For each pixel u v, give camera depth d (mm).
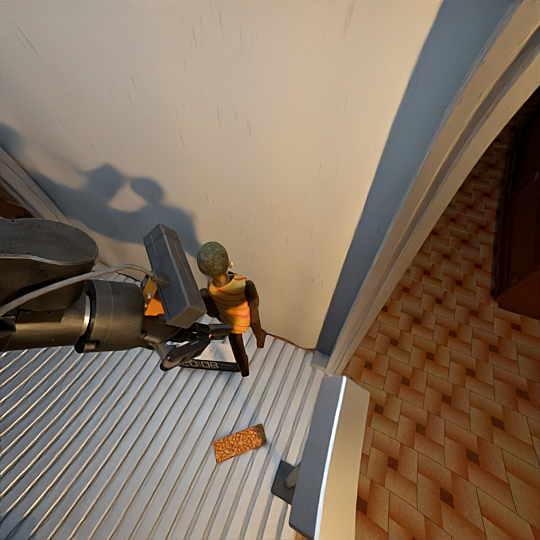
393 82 301
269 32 313
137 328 320
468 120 271
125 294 320
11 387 811
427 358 1770
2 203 1289
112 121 500
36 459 731
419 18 269
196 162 486
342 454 201
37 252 237
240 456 716
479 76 244
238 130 411
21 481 712
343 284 573
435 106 305
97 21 392
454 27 268
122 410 771
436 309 1957
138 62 399
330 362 755
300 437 739
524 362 1780
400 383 1686
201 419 759
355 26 286
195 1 328
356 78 311
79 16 400
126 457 727
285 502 682
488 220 2419
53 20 423
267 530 651
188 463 719
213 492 680
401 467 1471
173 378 815
